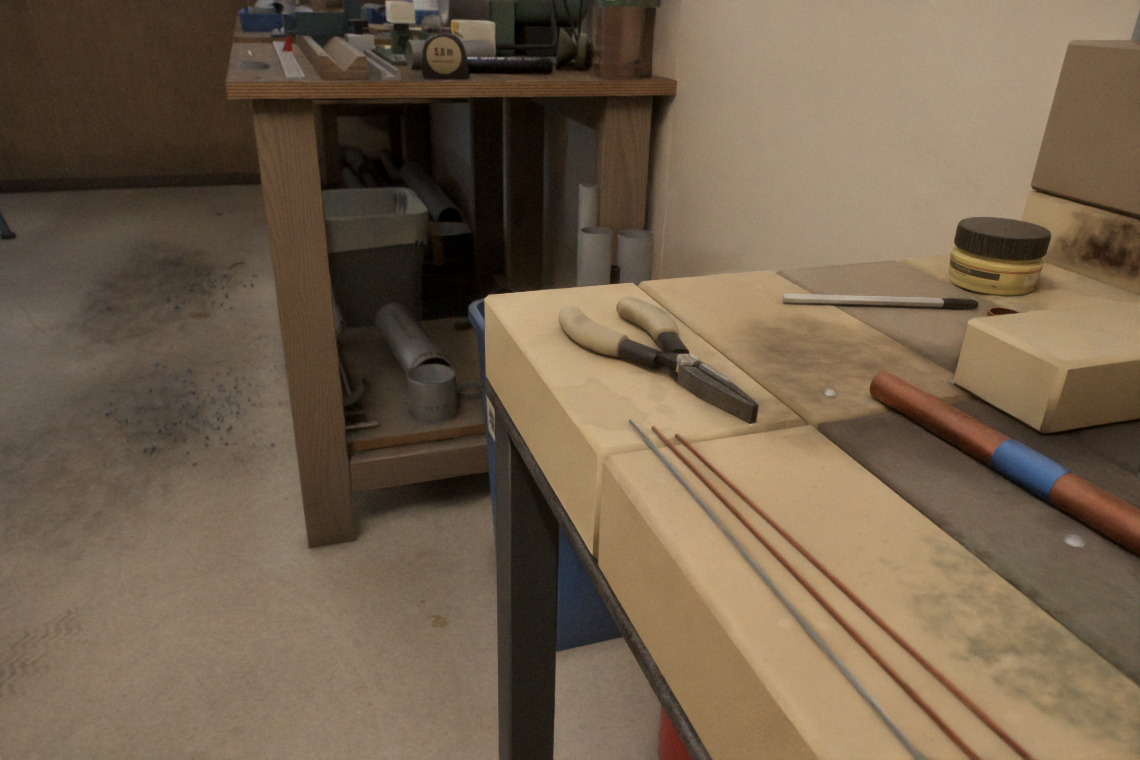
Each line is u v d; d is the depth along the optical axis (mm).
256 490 1807
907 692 262
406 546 1644
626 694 1318
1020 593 309
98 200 4003
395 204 2398
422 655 1381
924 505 362
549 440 472
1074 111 661
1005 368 434
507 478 606
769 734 270
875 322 560
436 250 2585
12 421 2050
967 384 459
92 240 3418
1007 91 816
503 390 565
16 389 2204
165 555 1599
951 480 379
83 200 3993
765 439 409
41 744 1207
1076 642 287
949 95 884
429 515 1741
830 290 617
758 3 1196
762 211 1247
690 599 315
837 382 471
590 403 439
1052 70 768
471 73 1457
